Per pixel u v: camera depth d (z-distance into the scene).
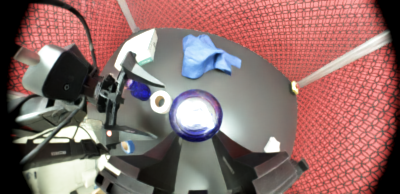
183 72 0.258
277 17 0.128
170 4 0.222
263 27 0.216
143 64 0.291
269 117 0.269
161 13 0.279
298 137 0.215
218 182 0.174
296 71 0.274
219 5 0.205
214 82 0.290
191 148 0.217
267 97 0.296
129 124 0.210
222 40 0.375
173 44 0.336
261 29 0.232
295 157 0.162
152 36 0.268
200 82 0.285
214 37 0.377
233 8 0.198
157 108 0.216
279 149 0.220
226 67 0.274
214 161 0.207
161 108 0.217
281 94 0.315
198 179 0.177
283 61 0.300
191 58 0.227
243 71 0.320
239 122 0.255
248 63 0.340
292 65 0.269
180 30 0.383
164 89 0.266
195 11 0.264
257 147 0.227
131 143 0.178
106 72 0.258
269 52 0.320
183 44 0.315
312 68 0.160
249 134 0.243
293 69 0.283
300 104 0.285
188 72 0.257
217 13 0.252
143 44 0.237
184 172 0.184
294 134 0.246
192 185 0.163
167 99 0.227
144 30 0.395
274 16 0.134
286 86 0.343
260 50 0.347
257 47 0.341
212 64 0.305
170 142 0.058
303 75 0.246
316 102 0.149
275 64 0.360
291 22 0.101
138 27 0.371
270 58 0.349
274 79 0.338
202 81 0.287
